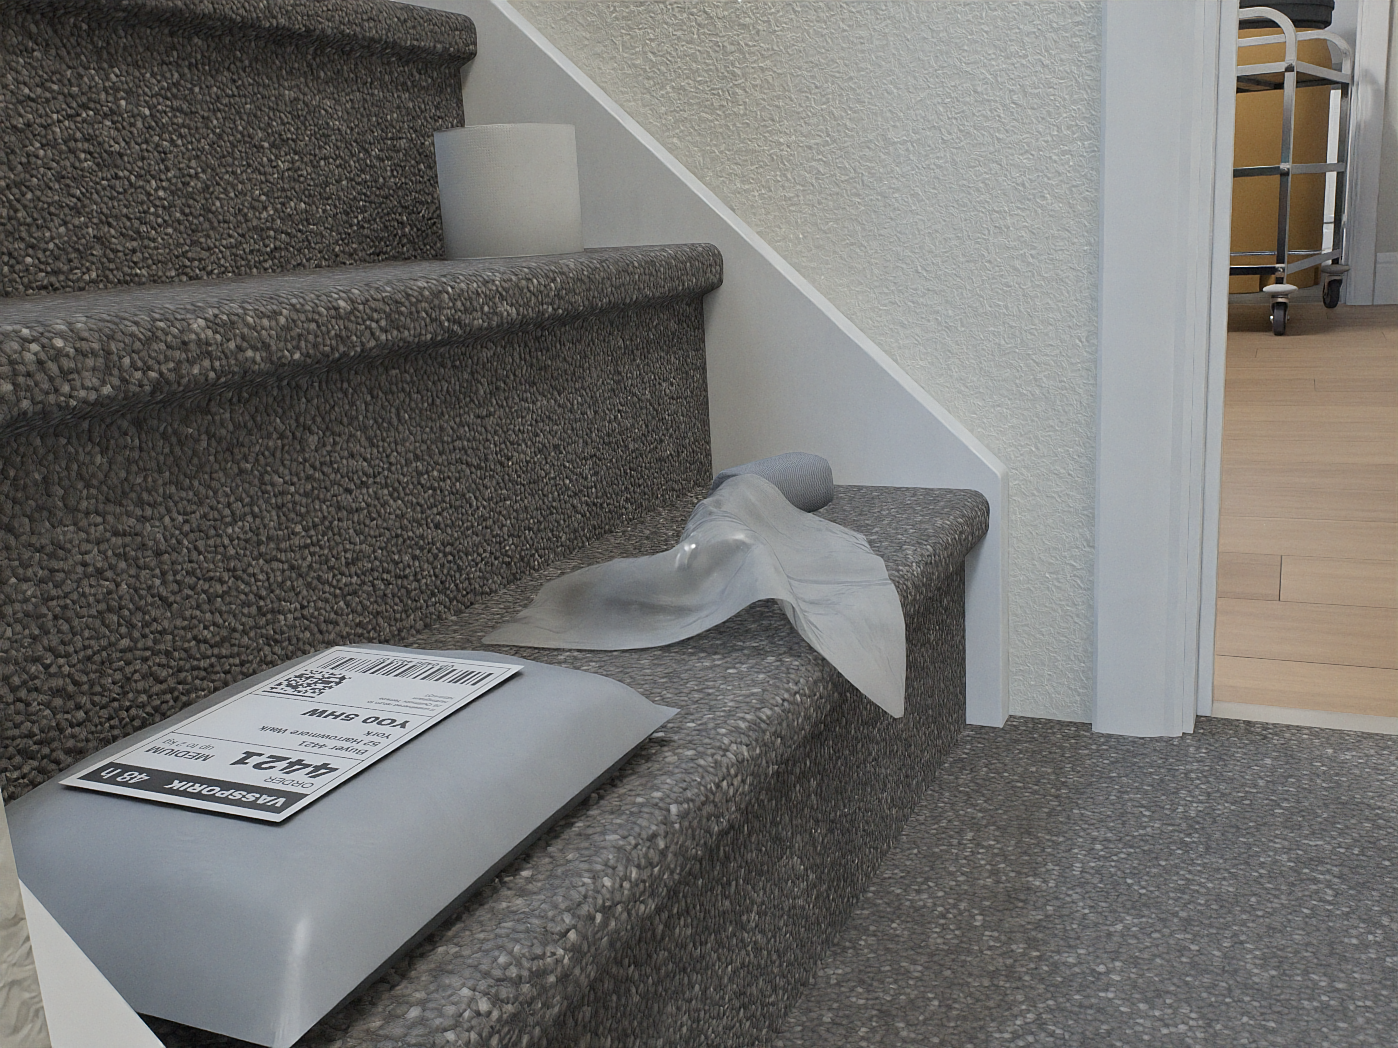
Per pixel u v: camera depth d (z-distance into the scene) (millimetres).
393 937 408
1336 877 840
